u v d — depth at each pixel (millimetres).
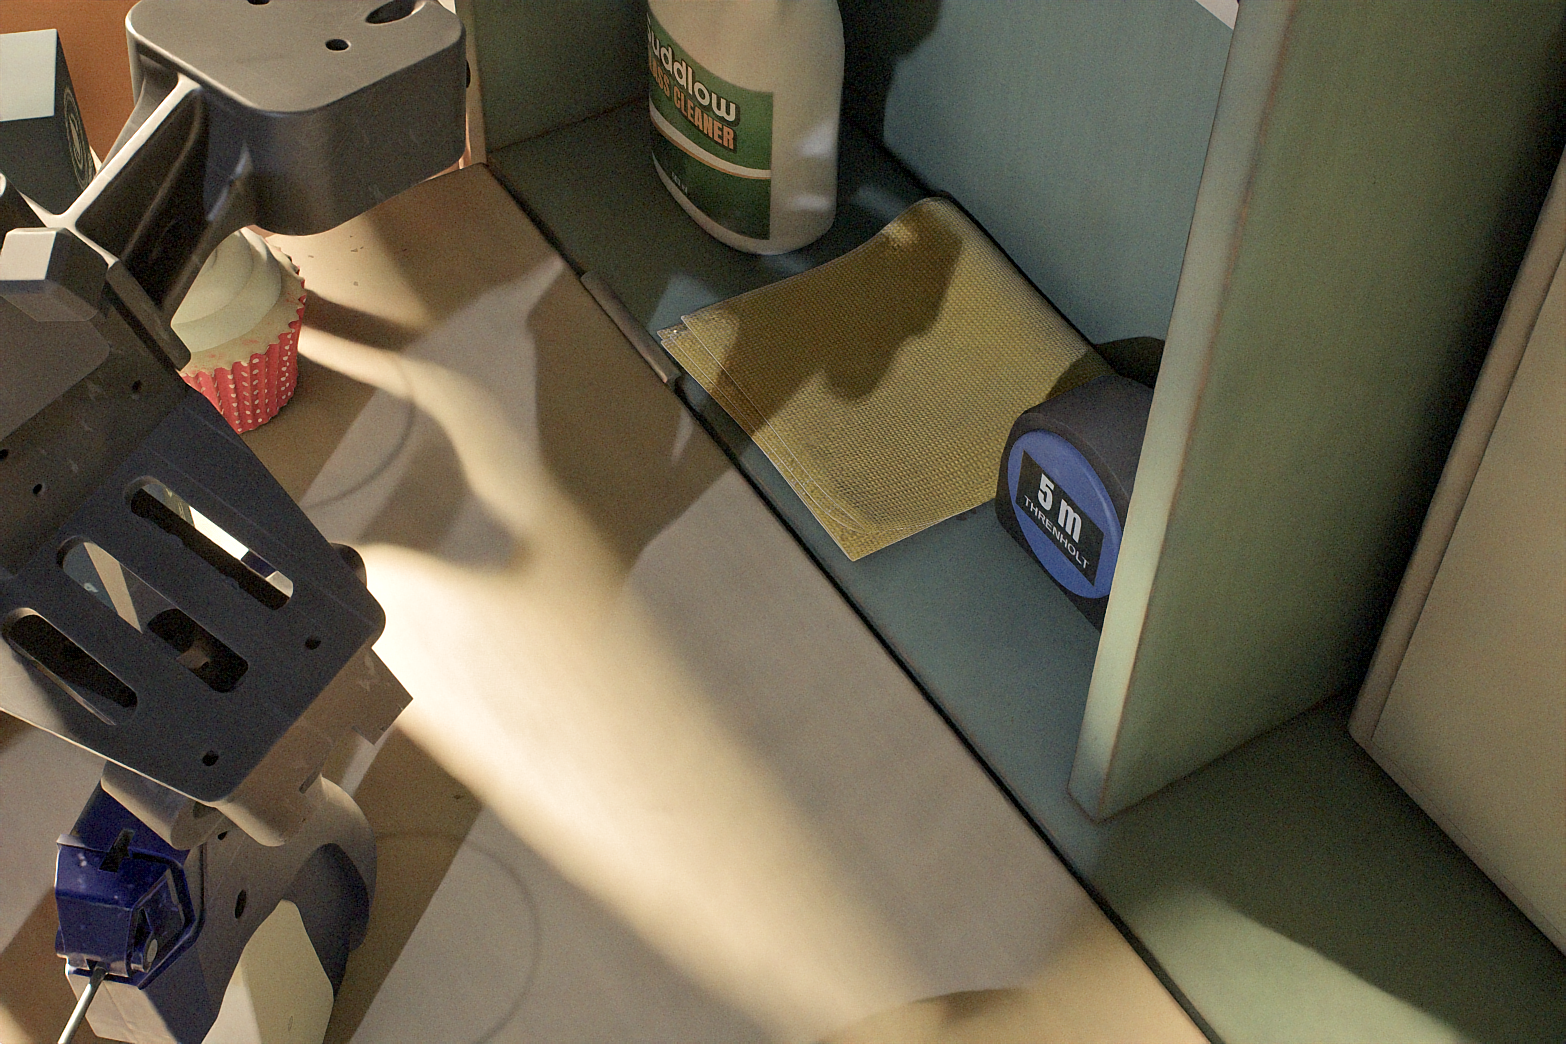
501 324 718
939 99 737
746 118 696
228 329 649
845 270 729
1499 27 429
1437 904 574
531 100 775
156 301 356
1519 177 475
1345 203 442
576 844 581
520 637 629
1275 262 442
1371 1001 554
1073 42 654
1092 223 684
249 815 343
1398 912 572
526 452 679
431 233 749
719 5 679
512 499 665
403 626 630
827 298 719
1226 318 446
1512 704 530
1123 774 575
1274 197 426
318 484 668
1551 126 467
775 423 679
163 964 419
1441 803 572
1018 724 611
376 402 692
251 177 357
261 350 653
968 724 611
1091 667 625
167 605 455
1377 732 585
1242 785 598
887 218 760
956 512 660
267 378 671
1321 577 560
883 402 689
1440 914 572
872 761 601
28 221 315
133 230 358
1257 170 416
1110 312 695
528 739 604
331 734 349
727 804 591
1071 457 599
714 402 696
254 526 356
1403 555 580
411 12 376
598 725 608
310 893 511
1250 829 589
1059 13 654
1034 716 613
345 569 350
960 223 733
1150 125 636
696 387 700
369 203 370
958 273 718
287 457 675
